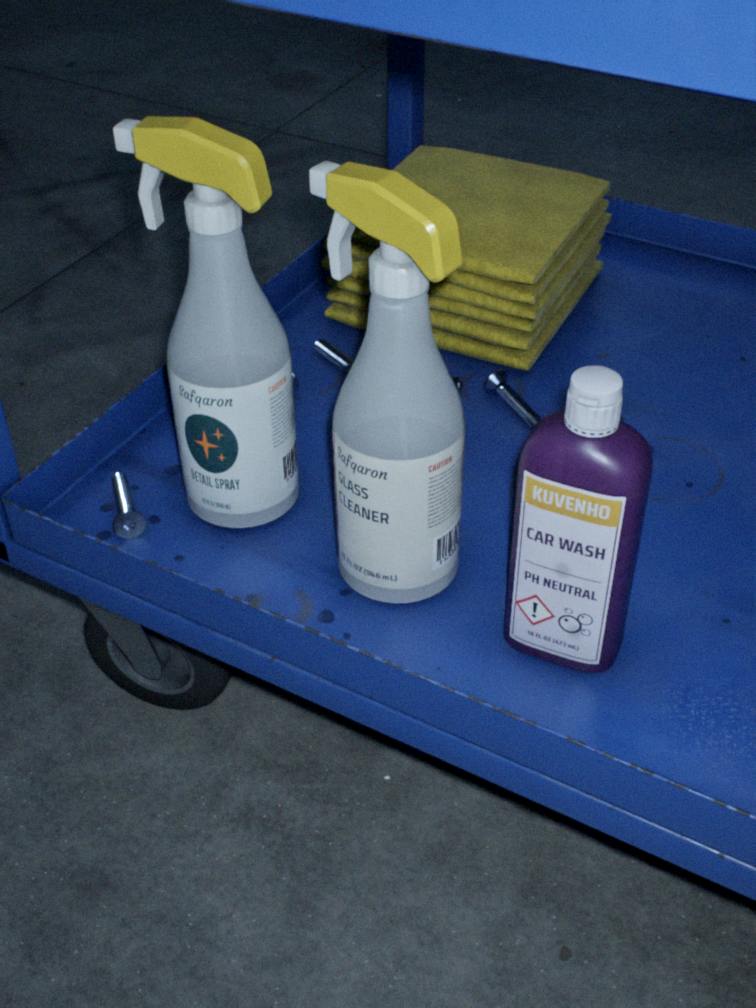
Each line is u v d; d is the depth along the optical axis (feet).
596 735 2.428
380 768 3.176
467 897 2.886
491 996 2.698
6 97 6.629
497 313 3.333
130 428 3.185
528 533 2.372
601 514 2.261
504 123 6.294
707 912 2.849
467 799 3.099
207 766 3.187
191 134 2.377
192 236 2.524
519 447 3.145
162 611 2.737
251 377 2.636
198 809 3.084
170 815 3.071
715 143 6.081
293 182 5.799
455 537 2.671
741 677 2.540
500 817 3.056
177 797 3.113
